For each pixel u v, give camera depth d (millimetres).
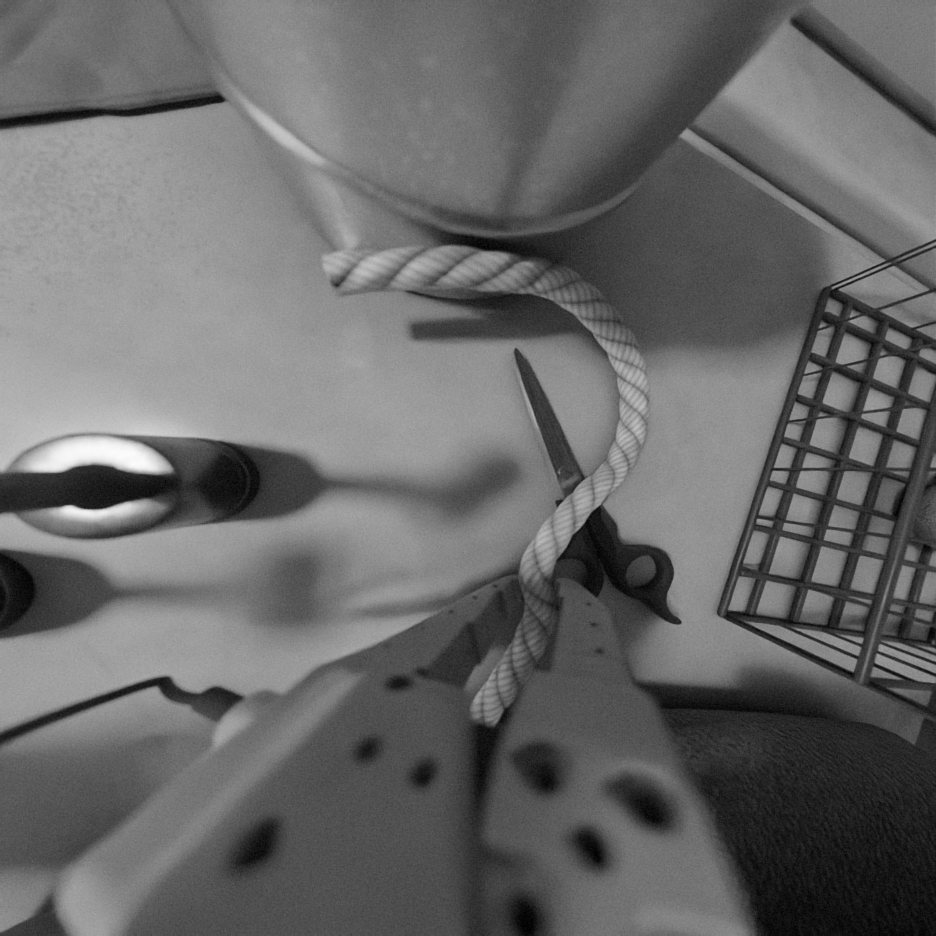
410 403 109
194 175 93
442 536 112
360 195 65
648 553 124
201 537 95
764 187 173
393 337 107
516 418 118
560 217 73
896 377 167
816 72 149
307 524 102
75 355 87
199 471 74
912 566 167
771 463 143
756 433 145
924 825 110
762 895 83
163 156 91
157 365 92
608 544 120
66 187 86
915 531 156
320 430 102
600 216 79
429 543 111
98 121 87
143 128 90
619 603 130
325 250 101
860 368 160
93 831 90
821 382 151
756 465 145
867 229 179
